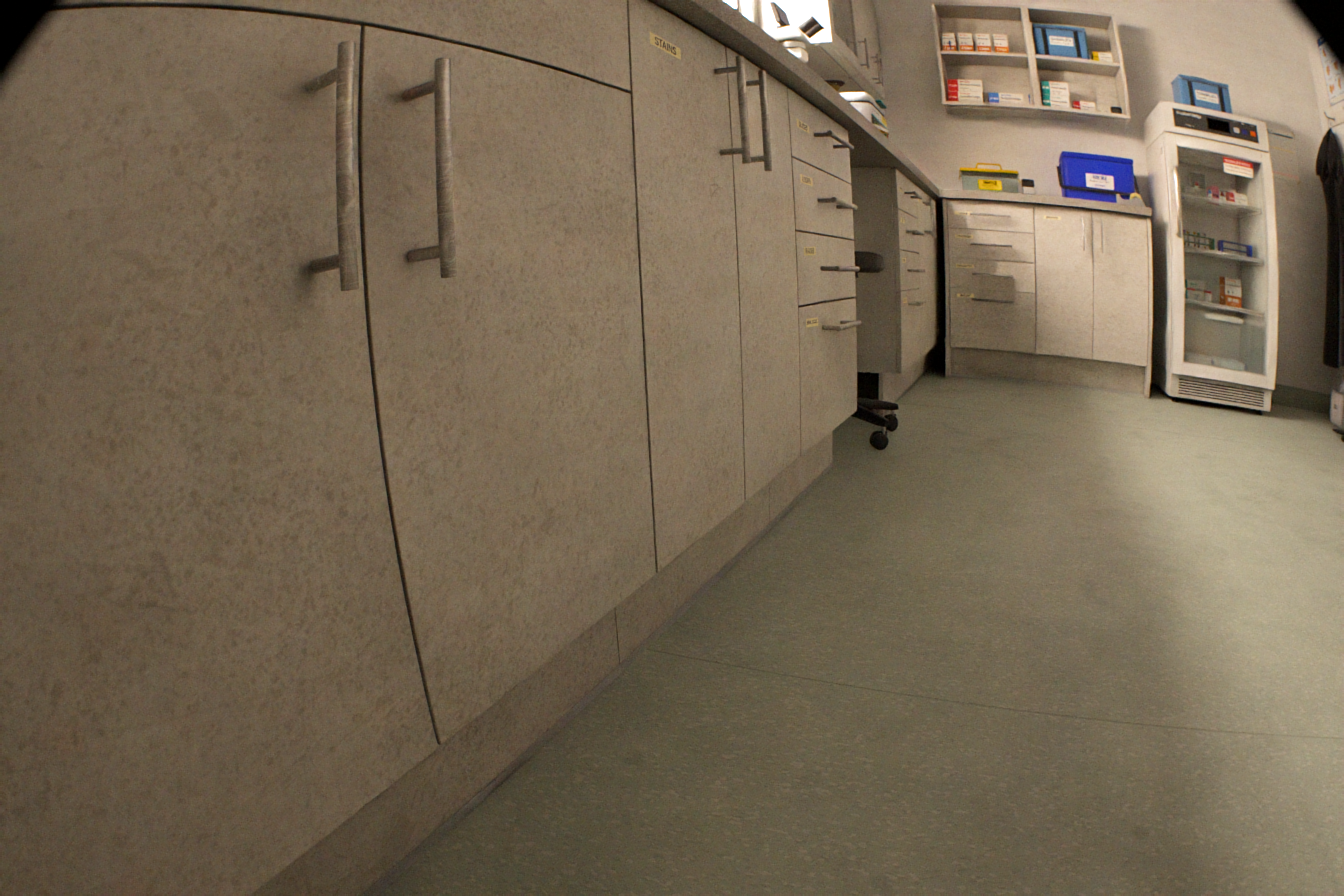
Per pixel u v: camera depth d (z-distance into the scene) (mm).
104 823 299
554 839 686
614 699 934
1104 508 1518
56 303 258
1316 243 2552
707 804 732
